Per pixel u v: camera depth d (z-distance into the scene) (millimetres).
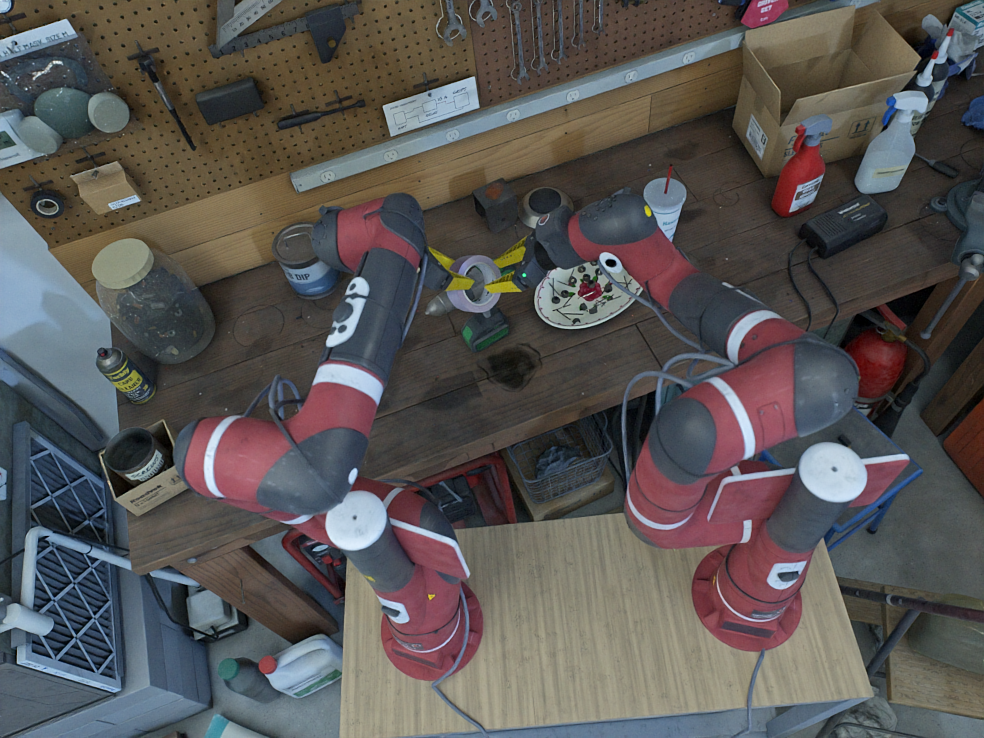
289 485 857
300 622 2160
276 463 861
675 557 1513
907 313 2708
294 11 1455
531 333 1742
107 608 2002
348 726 1404
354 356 928
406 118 1721
